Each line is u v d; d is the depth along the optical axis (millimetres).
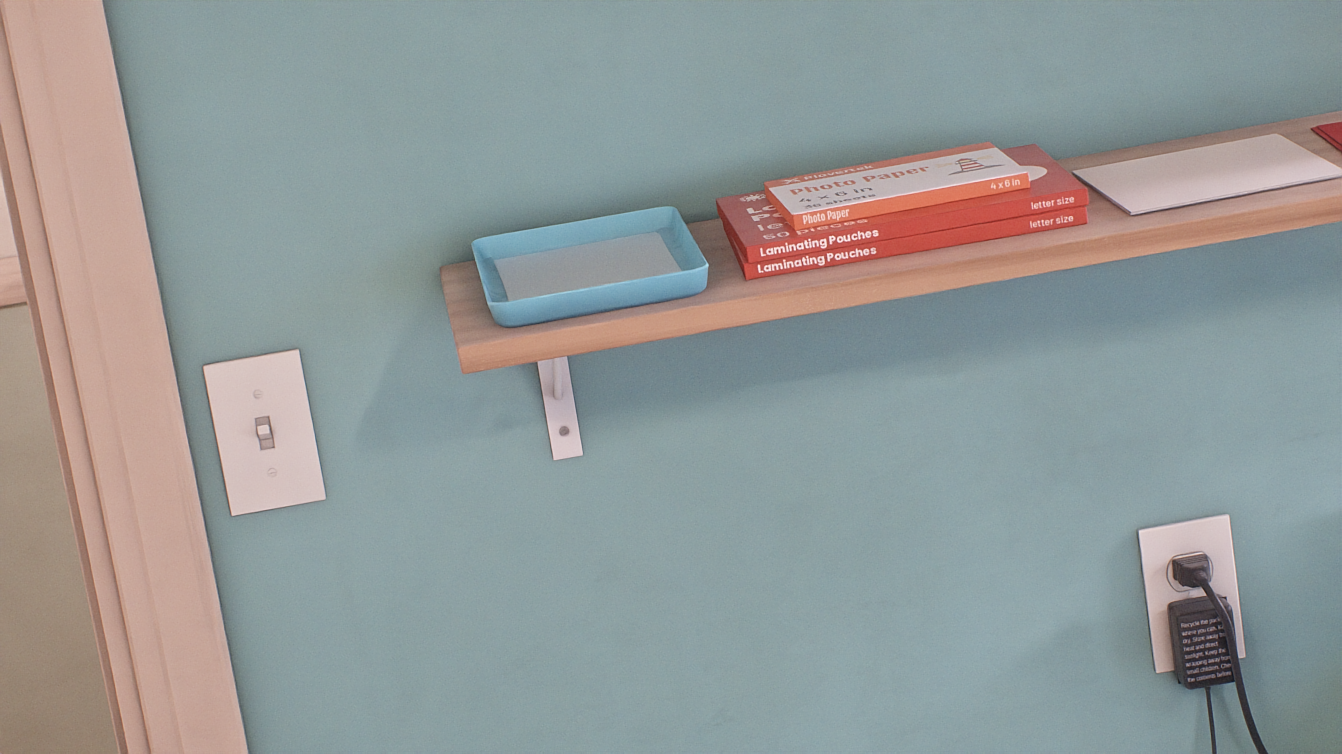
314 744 2684
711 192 2614
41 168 2543
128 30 2537
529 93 2581
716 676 2707
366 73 2564
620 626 2688
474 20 2563
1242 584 2737
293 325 2603
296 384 2609
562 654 2688
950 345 2664
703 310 2376
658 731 2712
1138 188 2495
